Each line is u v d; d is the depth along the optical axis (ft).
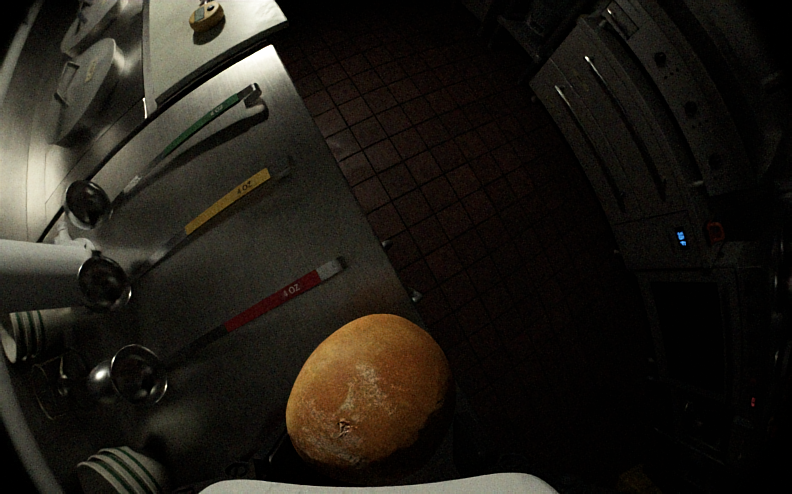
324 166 0.896
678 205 2.246
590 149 3.382
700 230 1.991
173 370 0.790
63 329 0.743
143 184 0.849
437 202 3.949
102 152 0.846
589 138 3.134
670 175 2.210
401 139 4.015
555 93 3.423
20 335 0.455
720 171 1.535
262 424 0.796
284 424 0.328
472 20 4.398
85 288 0.628
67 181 0.816
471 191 3.997
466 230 3.943
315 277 0.799
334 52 4.124
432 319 3.787
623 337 3.938
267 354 0.826
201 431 0.771
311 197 0.884
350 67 4.104
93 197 0.766
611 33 2.176
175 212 0.849
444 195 3.965
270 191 0.878
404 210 3.911
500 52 4.337
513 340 3.820
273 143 0.895
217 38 0.883
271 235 0.865
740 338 1.570
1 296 0.300
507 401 3.720
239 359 0.817
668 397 3.883
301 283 0.797
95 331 0.768
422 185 3.970
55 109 0.720
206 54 0.872
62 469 0.418
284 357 0.829
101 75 0.774
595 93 2.739
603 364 3.865
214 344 0.815
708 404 2.739
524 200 4.040
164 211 0.846
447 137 4.062
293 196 0.881
